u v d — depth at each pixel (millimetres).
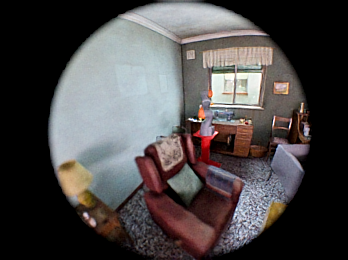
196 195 1266
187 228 807
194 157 1428
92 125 1140
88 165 1134
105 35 1069
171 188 1251
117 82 1335
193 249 805
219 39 2197
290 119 2083
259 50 1962
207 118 1854
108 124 1308
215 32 2100
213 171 1330
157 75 1993
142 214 1487
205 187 1348
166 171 1191
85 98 1039
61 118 864
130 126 1610
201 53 2465
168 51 2180
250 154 2564
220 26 1814
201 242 705
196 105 2998
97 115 1176
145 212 1515
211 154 2705
